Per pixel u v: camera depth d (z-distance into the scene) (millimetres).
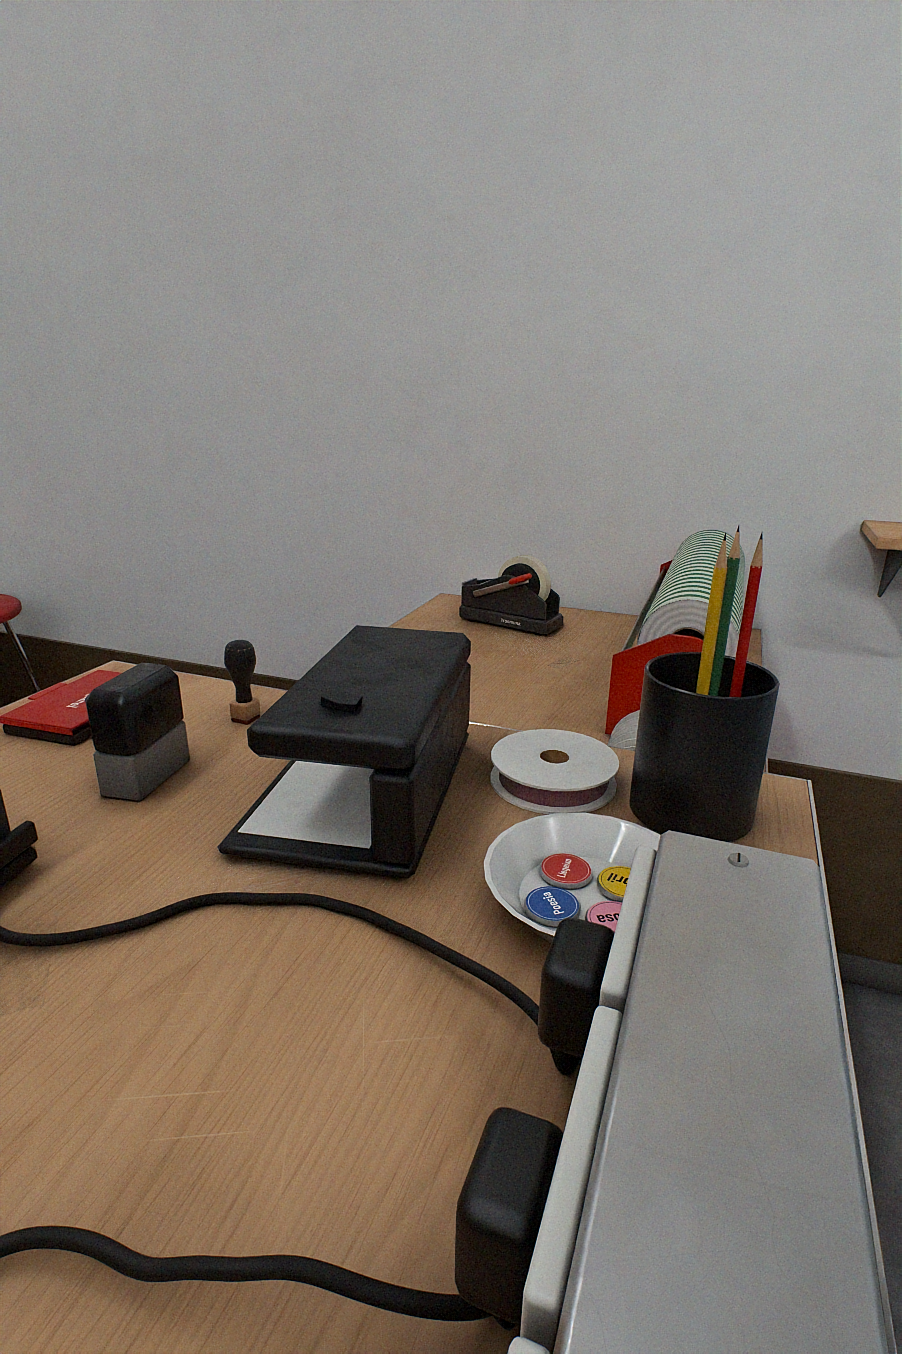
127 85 1478
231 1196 256
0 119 1603
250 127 1421
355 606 1700
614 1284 148
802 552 1328
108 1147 271
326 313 1491
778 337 1231
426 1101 291
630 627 1375
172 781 521
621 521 1423
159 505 1801
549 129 1247
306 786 493
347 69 1326
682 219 1223
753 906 258
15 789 508
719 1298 146
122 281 1631
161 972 352
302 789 489
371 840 413
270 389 1591
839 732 1411
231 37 1378
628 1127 180
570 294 1321
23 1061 305
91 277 1655
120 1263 224
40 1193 256
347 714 411
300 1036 319
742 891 266
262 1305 226
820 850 455
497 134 1277
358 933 379
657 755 454
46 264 1685
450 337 1420
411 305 1426
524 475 1459
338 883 417
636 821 482
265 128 1411
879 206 1127
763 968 230
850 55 1081
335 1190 258
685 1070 195
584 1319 143
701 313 1259
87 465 1838
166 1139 275
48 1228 234
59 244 1655
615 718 929
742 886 268
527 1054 312
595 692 1077
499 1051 313
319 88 1353
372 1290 210
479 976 337
